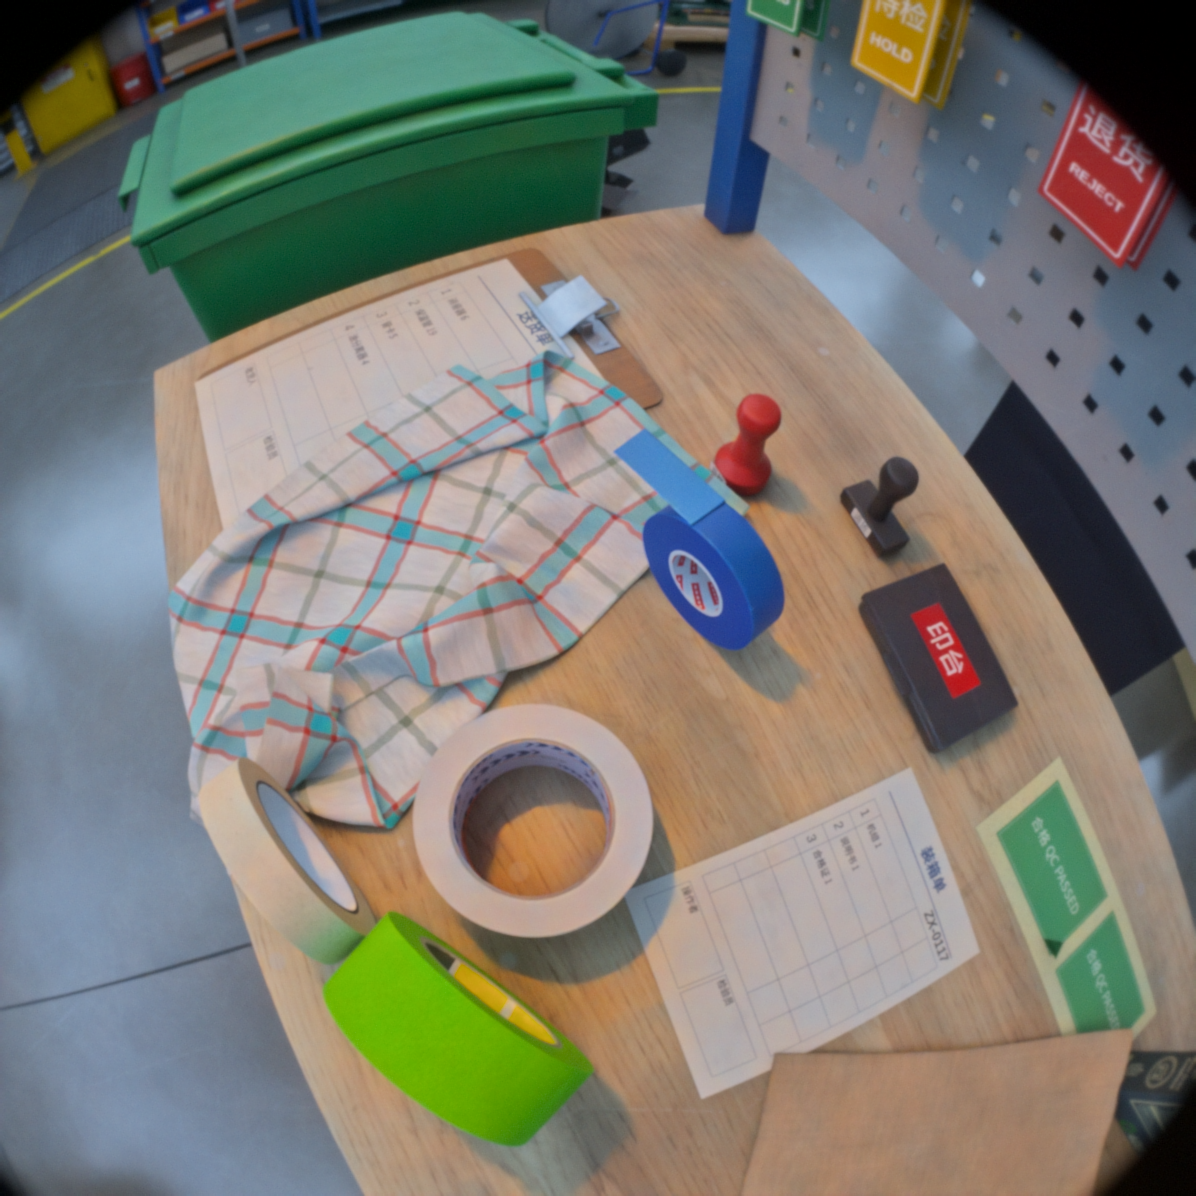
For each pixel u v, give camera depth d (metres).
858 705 0.409
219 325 0.597
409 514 0.460
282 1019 0.337
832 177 0.427
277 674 0.377
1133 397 0.274
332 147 0.477
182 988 1.036
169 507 0.472
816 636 0.427
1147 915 0.339
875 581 0.442
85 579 1.370
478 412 0.487
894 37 0.233
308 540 0.451
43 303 1.876
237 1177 0.887
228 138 0.477
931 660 0.399
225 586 0.439
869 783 0.389
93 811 1.161
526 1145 0.311
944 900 0.358
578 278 0.523
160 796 1.179
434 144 0.504
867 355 0.530
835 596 0.438
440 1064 0.230
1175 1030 0.296
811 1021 0.335
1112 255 0.201
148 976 1.039
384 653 0.397
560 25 2.137
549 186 0.611
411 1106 0.319
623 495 0.466
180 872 1.123
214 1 2.627
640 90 0.553
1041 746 0.394
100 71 2.492
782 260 0.582
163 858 1.132
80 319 1.790
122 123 2.763
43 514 1.453
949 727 0.382
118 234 2.022
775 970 0.348
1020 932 0.346
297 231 0.543
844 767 0.394
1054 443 0.576
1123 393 0.281
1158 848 0.358
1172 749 1.181
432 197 0.573
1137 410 0.276
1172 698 1.232
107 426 1.560
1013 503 0.675
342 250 0.588
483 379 0.496
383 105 0.479
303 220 0.534
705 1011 0.340
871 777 0.391
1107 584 0.568
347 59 0.560
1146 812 0.370
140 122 2.489
